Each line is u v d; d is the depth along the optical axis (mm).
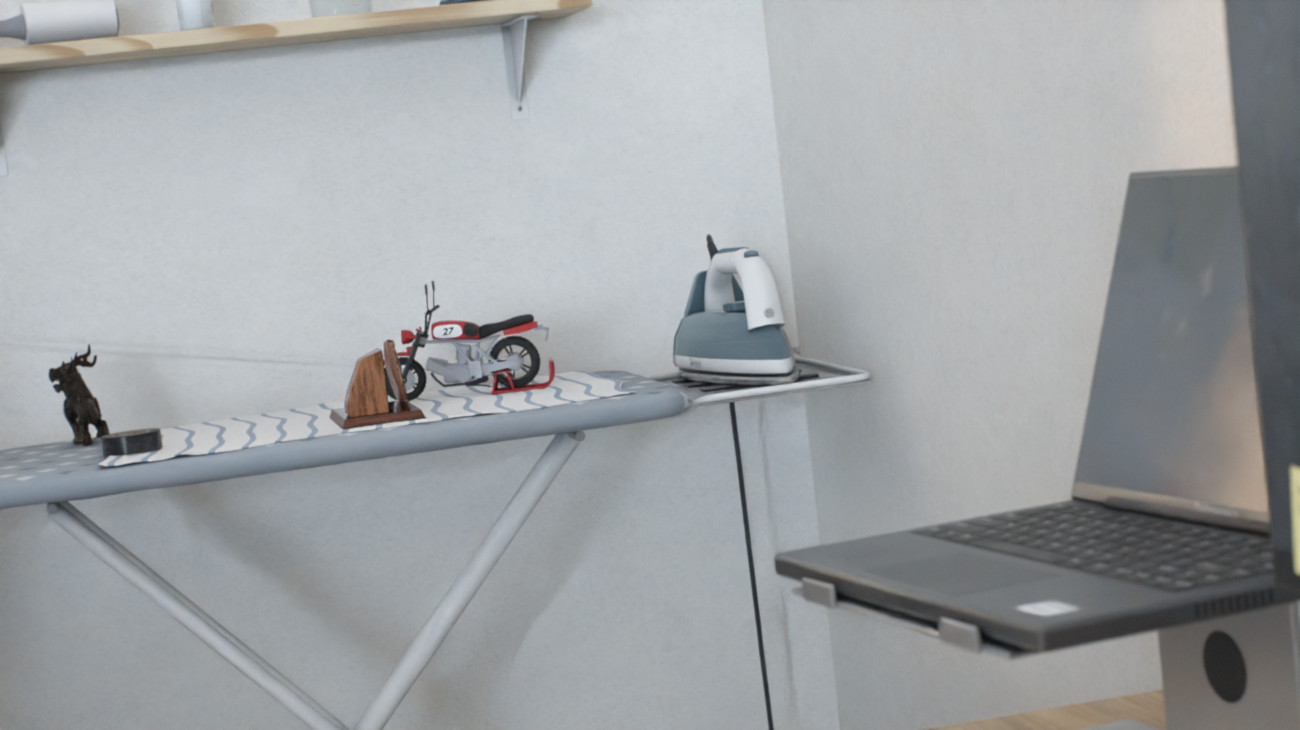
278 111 2863
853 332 2790
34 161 2806
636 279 2971
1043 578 1315
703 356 2770
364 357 2550
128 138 2827
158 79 2830
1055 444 2225
